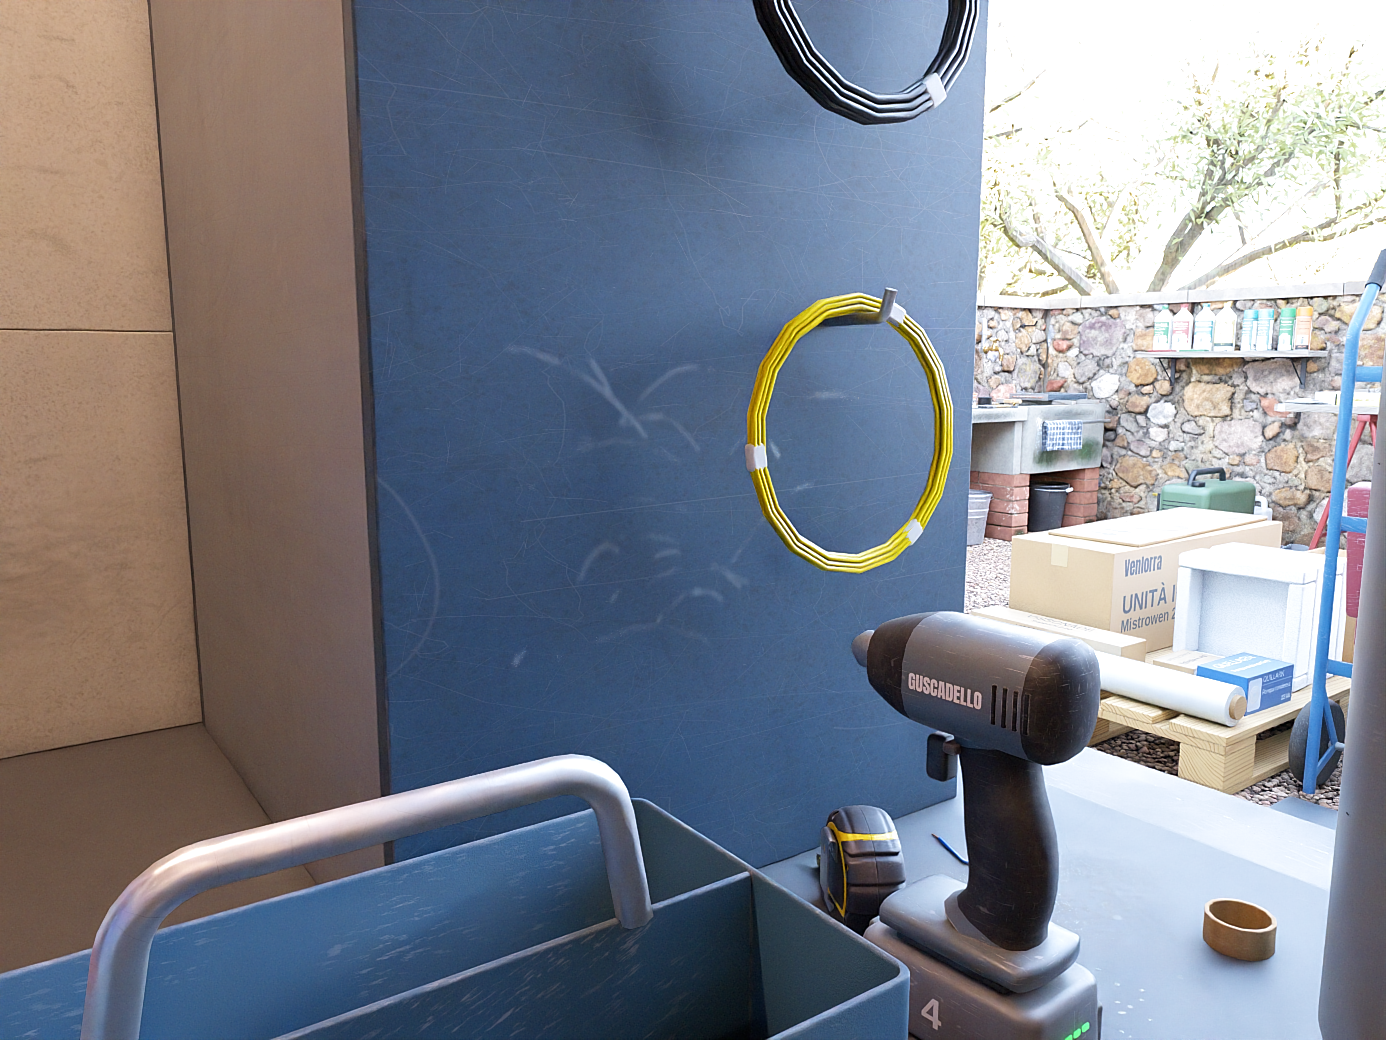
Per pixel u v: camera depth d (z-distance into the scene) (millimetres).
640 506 646
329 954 507
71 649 973
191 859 358
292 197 622
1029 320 6040
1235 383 5283
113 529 981
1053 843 526
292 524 689
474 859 547
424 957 537
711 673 696
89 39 922
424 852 589
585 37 585
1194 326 5419
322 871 707
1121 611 2713
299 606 694
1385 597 467
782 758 745
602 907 599
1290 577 2453
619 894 468
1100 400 5916
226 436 831
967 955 532
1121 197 10268
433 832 591
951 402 749
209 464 896
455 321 561
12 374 919
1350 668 2108
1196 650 2722
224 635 910
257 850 369
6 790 882
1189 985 607
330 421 600
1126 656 2533
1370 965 479
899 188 742
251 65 670
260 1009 491
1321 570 2492
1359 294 4791
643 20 605
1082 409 5584
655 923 485
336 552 614
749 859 738
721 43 638
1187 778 2264
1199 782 2243
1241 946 632
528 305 585
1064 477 5823
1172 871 743
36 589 950
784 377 701
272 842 372
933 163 759
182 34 830
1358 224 8494
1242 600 2619
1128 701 2418
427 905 534
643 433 640
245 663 850
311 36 565
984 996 524
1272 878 733
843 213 714
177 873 355
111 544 982
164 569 1011
